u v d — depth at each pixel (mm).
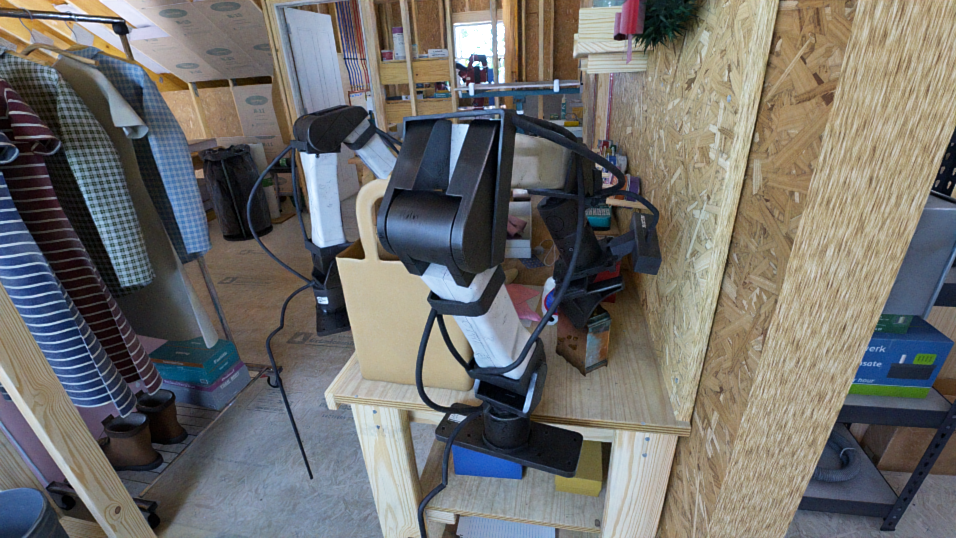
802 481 465
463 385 678
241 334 2561
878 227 338
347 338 2466
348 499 1520
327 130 776
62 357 1203
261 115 5303
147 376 1334
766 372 414
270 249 3839
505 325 459
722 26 471
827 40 314
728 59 452
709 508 524
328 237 859
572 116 4768
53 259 1172
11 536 1207
